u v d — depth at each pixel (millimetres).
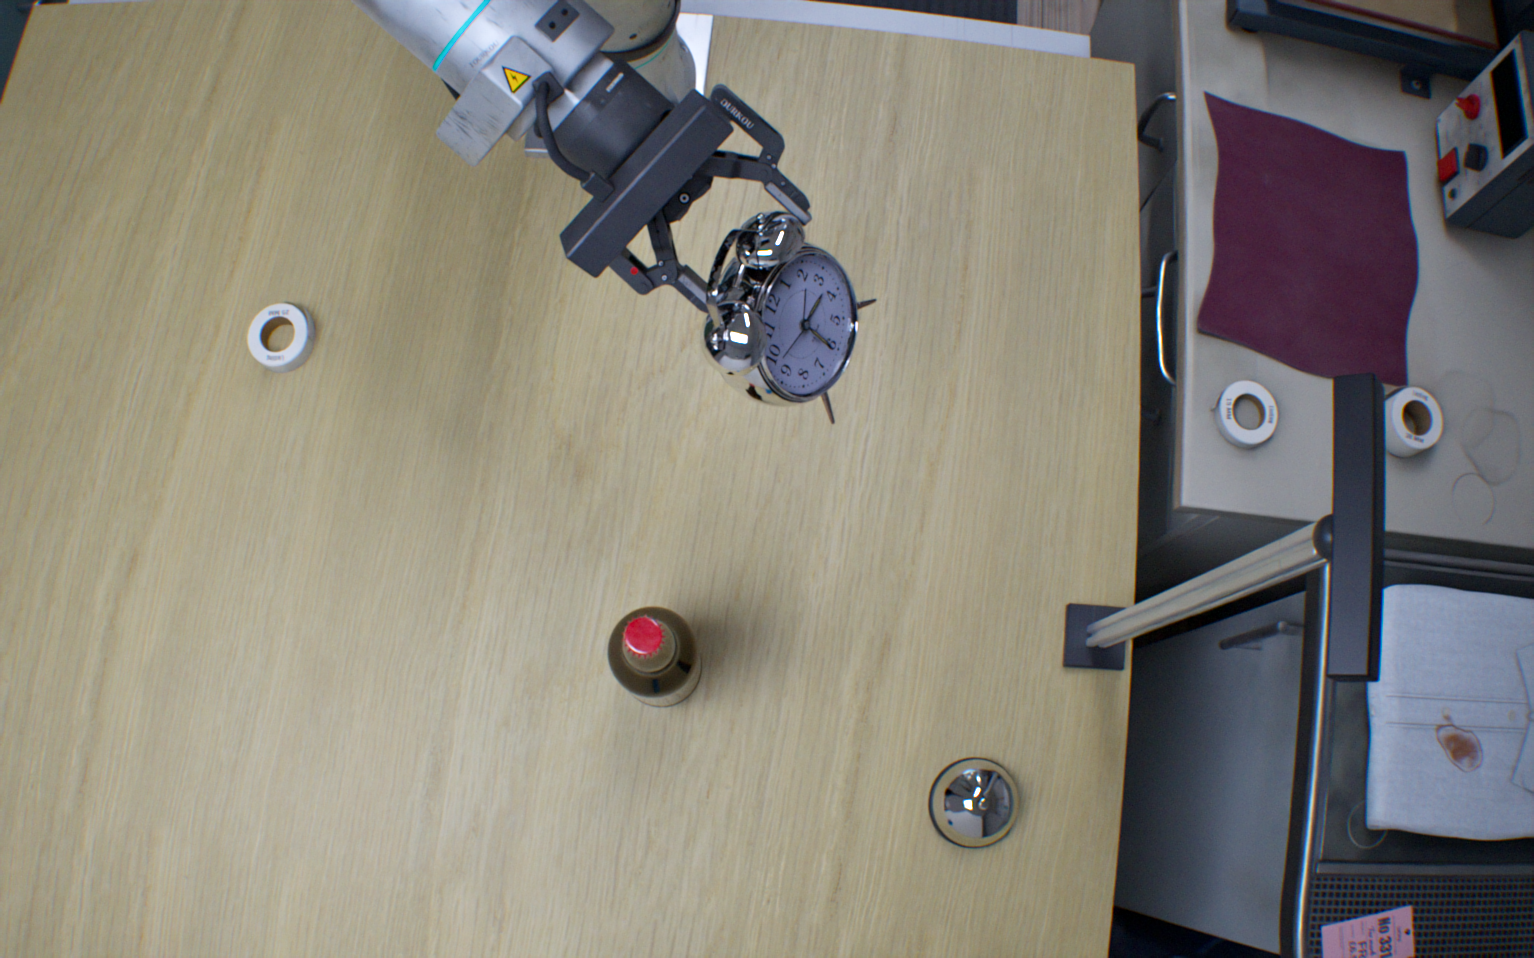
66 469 1266
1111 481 1269
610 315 1304
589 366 1292
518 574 1246
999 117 1358
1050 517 1260
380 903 1173
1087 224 1331
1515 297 1311
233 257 1319
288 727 1210
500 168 1341
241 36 1382
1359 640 650
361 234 1324
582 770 1204
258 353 1268
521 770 1204
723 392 1287
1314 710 1116
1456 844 1079
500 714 1215
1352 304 1305
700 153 766
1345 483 677
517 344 1297
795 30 1380
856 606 1240
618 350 1296
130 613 1233
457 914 1172
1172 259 1418
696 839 1190
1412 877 1078
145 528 1253
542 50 778
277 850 1182
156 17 1390
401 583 1243
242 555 1248
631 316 1304
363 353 1295
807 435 1278
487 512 1259
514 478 1267
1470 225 1299
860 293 1311
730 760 1207
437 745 1208
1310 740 1113
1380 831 1083
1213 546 1450
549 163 1342
